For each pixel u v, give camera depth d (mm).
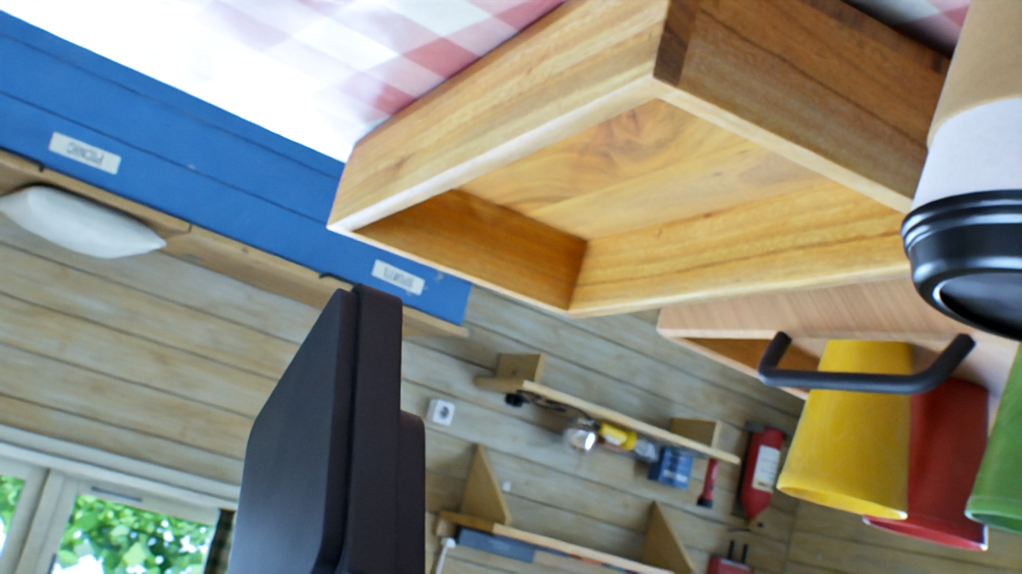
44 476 2854
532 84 383
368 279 2896
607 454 3814
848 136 332
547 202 582
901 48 344
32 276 2826
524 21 413
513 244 614
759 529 4197
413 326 3094
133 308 2960
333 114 571
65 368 2861
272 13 467
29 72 2461
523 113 381
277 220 2765
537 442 3657
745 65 318
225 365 3093
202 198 2663
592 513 3770
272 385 3164
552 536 3676
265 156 2754
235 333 3111
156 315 2993
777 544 4246
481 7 411
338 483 109
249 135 2733
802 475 665
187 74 571
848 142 332
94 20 530
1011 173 213
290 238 2782
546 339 3691
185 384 3029
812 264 446
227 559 2935
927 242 229
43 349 2834
